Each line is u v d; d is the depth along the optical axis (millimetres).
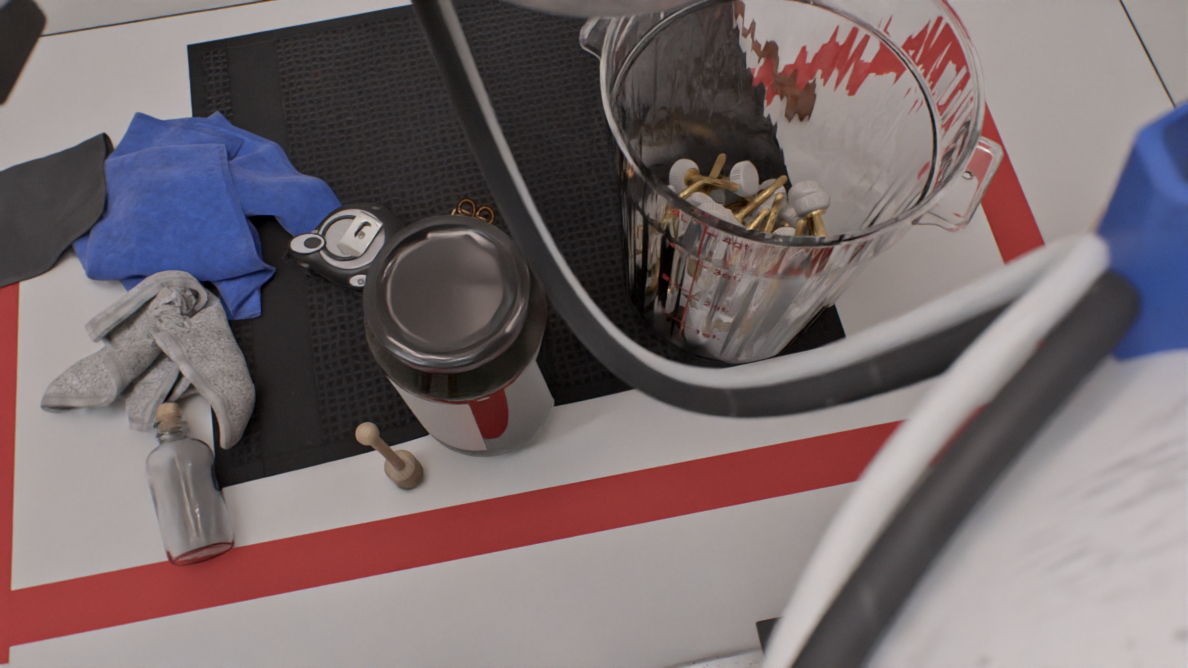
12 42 147
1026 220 626
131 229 586
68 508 556
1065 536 81
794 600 87
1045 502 86
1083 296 92
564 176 636
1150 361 95
